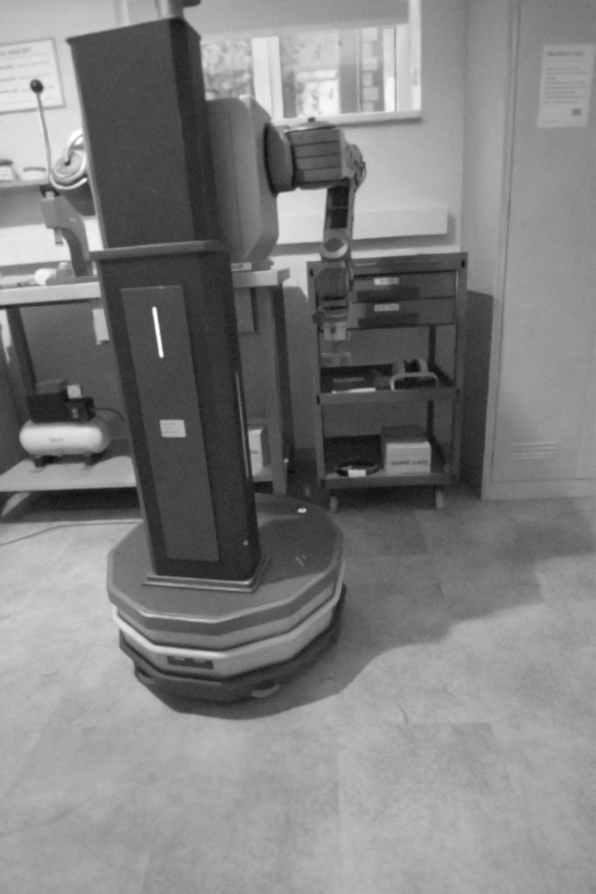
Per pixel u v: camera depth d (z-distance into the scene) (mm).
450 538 1629
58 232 1547
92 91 759
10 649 1256
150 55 727
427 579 1431
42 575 1568
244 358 2174
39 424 1886
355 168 1202
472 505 1830
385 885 727
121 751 967
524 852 754
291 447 2103
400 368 1797
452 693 1052
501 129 1457
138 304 848
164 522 996
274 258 2028
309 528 1238
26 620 1362
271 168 911
